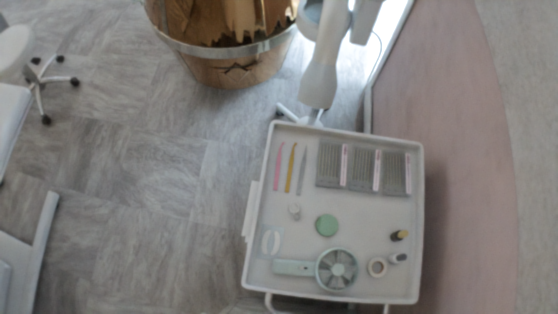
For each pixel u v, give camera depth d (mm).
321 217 680
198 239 1407
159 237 1407
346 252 637
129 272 1326
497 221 474
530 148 418
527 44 443
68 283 1278
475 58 641
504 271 411
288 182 720
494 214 489
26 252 1267
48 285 1262
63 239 1378
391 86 1304
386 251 648
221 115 1692
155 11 1201
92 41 1948
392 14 2041
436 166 787
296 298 1286
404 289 606
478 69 625
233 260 1366
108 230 1412
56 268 1307
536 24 413
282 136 775
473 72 647
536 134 406
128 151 1600
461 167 653
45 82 1670
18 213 1422
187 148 1609
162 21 1207
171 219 1447
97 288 1280
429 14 941
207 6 1072
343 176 709
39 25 2054
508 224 439
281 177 729
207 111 1703
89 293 1265
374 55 1874
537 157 396
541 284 309
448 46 792
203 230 1426
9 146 999
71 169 1549
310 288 618
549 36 378
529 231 377
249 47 1243
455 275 567
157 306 1260
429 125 874
